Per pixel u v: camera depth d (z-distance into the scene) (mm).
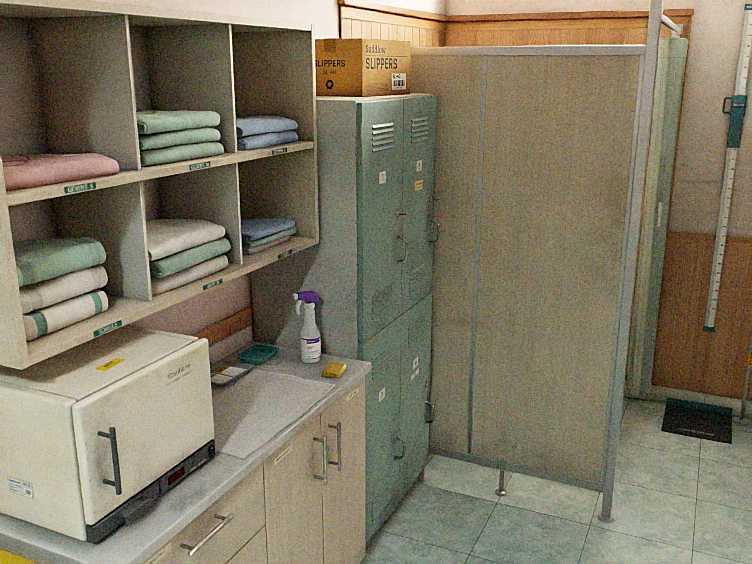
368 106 2392
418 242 2950
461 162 3019
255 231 2271
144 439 1638
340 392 2331
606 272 2883
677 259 4012
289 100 2384
